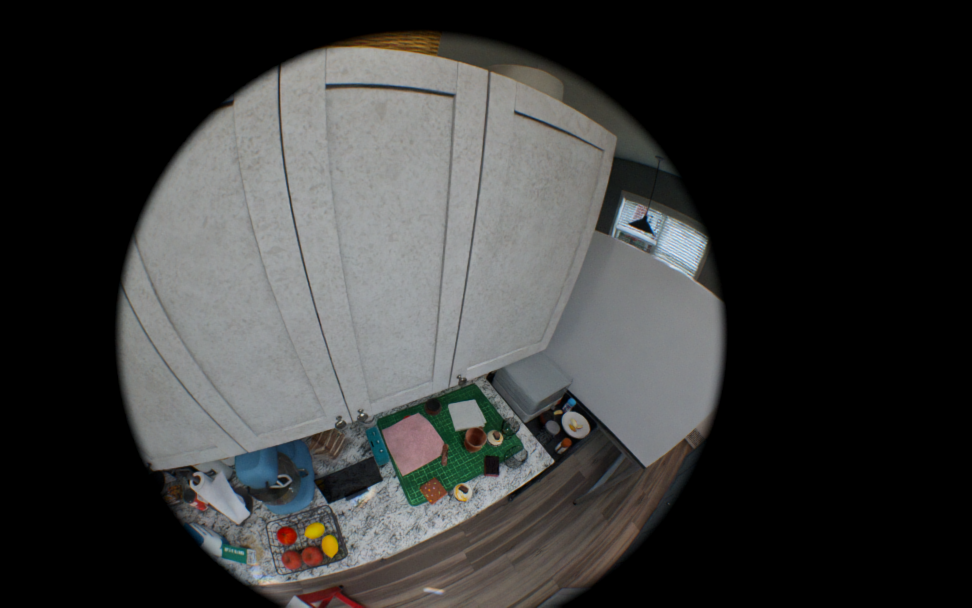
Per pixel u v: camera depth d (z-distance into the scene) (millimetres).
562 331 1301
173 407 343
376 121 249
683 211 1869
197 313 287
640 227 1948
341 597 867
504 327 656
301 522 715
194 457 431
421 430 1071
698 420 619
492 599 978
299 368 438
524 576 1080
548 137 348
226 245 260
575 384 1293
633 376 940
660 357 795
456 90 246
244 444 483
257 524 674
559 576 1030
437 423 1105
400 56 191
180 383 323
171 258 225
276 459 688
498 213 409
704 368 594
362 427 1077
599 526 1263
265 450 635
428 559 1223
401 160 296
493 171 351
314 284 348
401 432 1055
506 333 680
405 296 447
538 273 578
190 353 310
